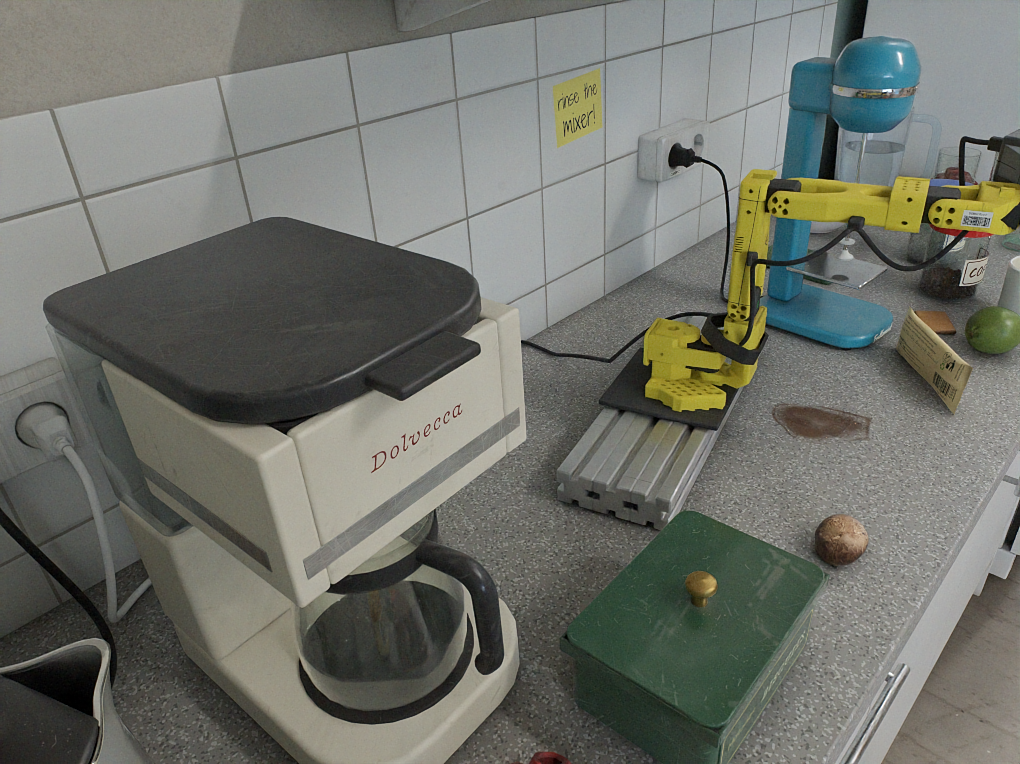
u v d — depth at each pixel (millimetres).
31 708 350
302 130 737
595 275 1178
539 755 487
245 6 667
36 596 689
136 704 609
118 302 465
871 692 591
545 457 859
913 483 781
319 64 728
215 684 622
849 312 1066
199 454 398
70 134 592
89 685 396
